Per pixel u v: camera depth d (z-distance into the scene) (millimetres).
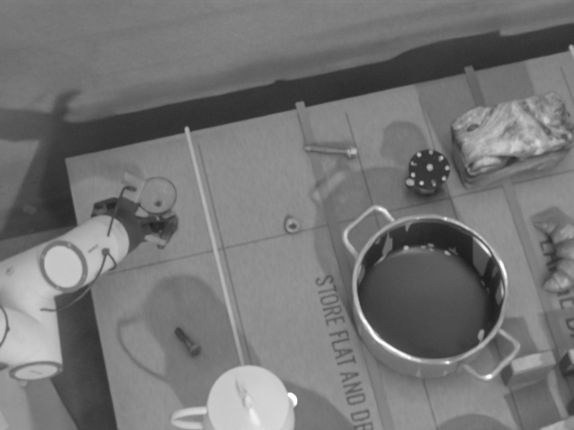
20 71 2313
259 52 2443
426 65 2639
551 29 2623
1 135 2502
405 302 2310
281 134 2433
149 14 2243
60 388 2800
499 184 2402
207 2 2251
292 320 2296
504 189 2396
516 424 2233
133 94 2476
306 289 2318
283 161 2412
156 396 2241
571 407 2227
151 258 2336
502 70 2492
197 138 2427
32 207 2812
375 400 2244
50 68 2327
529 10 2533
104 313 2295
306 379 2256
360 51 2526
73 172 2397
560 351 2281
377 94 2468
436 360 2148
